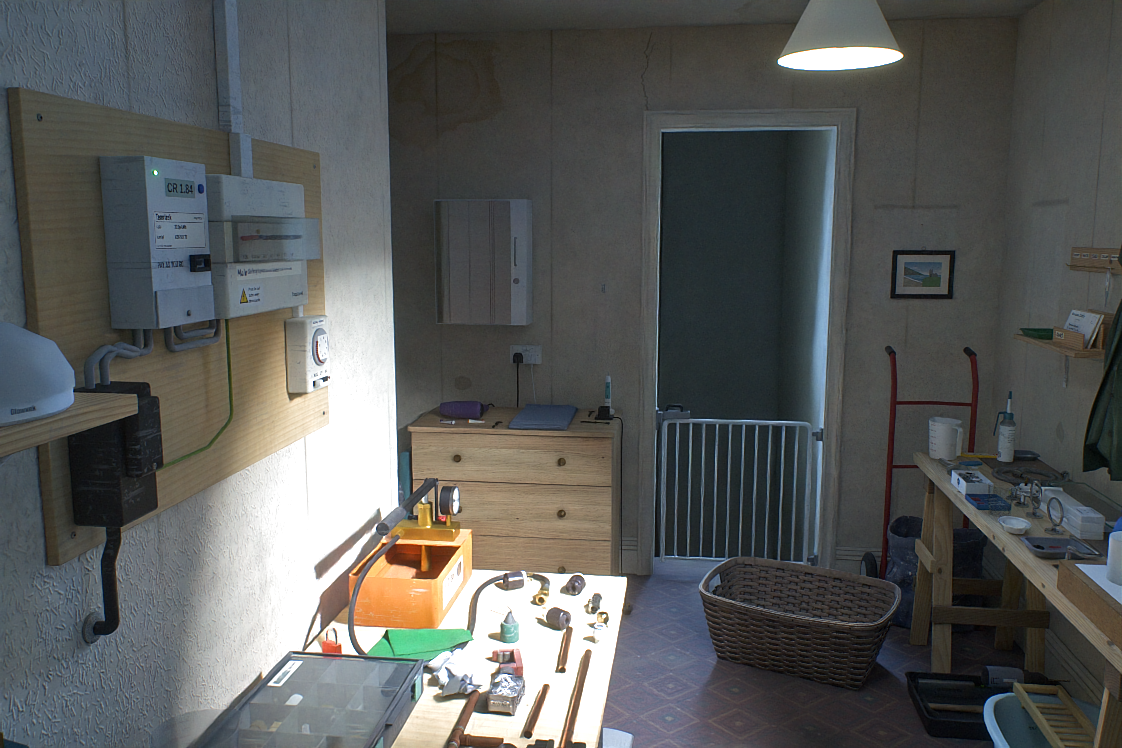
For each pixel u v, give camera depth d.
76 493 1.161
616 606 2.082
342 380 2.118
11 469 1.084
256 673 1.720
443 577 1.989
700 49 4.145
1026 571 2.423
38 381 0.807
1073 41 3.383
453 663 1.734
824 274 5.171
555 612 1.959
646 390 4.389
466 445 4.010
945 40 4.007
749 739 3.054
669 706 3.267
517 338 4.450
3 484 1.071
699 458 8.748
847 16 1.874
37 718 1.136
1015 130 3.970
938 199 4.107
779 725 3.141
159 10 1.363
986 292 4.138
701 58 4.150
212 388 1.506
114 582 1.220
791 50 1.928
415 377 4.546
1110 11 3.087
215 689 1.570
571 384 4.449
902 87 4.058
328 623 2.065
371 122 2.273
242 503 1.652
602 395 4.437
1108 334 2.699
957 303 4.162
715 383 8.623
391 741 1.505
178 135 1.391
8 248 1.071
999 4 3.734
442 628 1.965
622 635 3.844
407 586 1.944
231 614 1.620
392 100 4.359
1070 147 3.389
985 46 3.990
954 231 4.118
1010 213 4.010
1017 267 3.910
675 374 8.659
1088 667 3.146
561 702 1.655
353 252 2.170
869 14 1.882
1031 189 3.769
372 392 2.322
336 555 2.104
